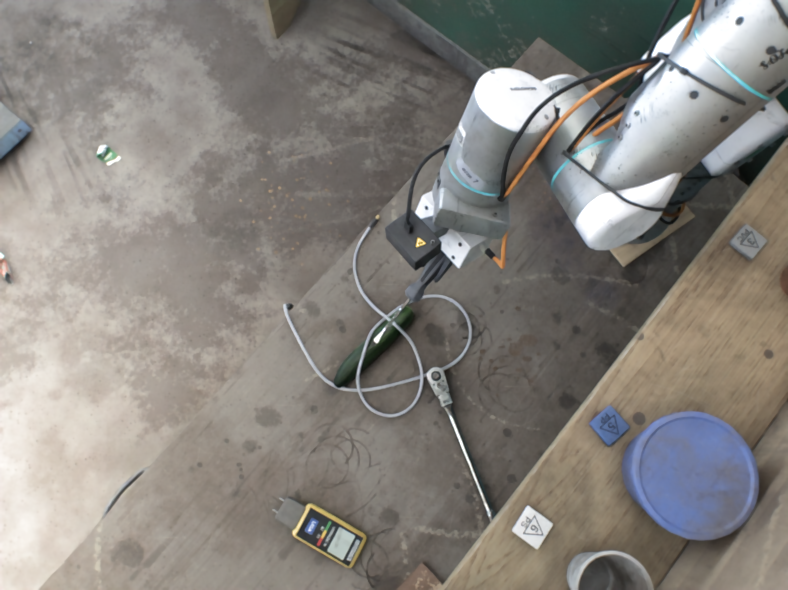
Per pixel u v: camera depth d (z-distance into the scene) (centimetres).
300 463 117.4
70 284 213.6
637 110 68.5
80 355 207.9
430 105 228.5
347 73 231.7
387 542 114.1
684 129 66.0
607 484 71.3
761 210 78.9
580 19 172.0
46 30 236.6
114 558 113.7
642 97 68.5
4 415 203.5
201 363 207.0
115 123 227.5
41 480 198.7
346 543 111.3
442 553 113.6
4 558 193.4
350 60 233.0
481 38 209.4
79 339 209.1
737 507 63.5
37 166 223.7
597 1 162.9
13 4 239.4
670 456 64.7
